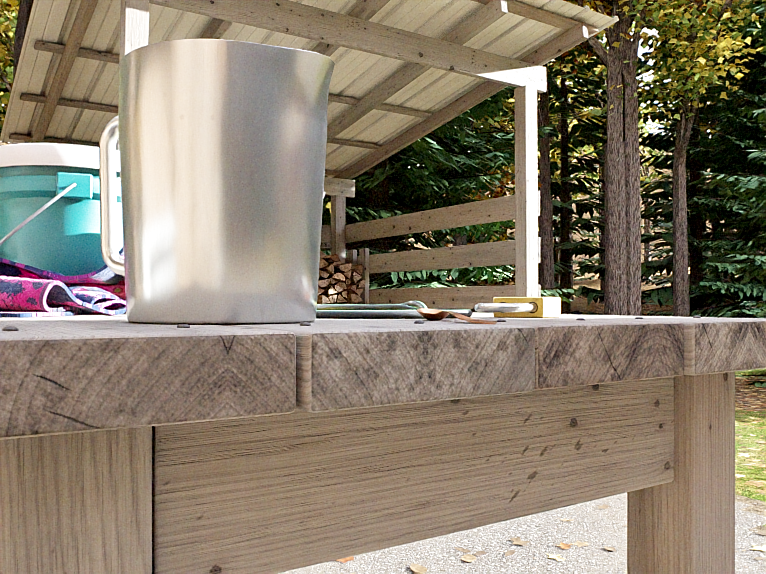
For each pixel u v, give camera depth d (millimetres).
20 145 811
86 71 3757
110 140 513
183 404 292
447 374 364
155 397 285
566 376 418
